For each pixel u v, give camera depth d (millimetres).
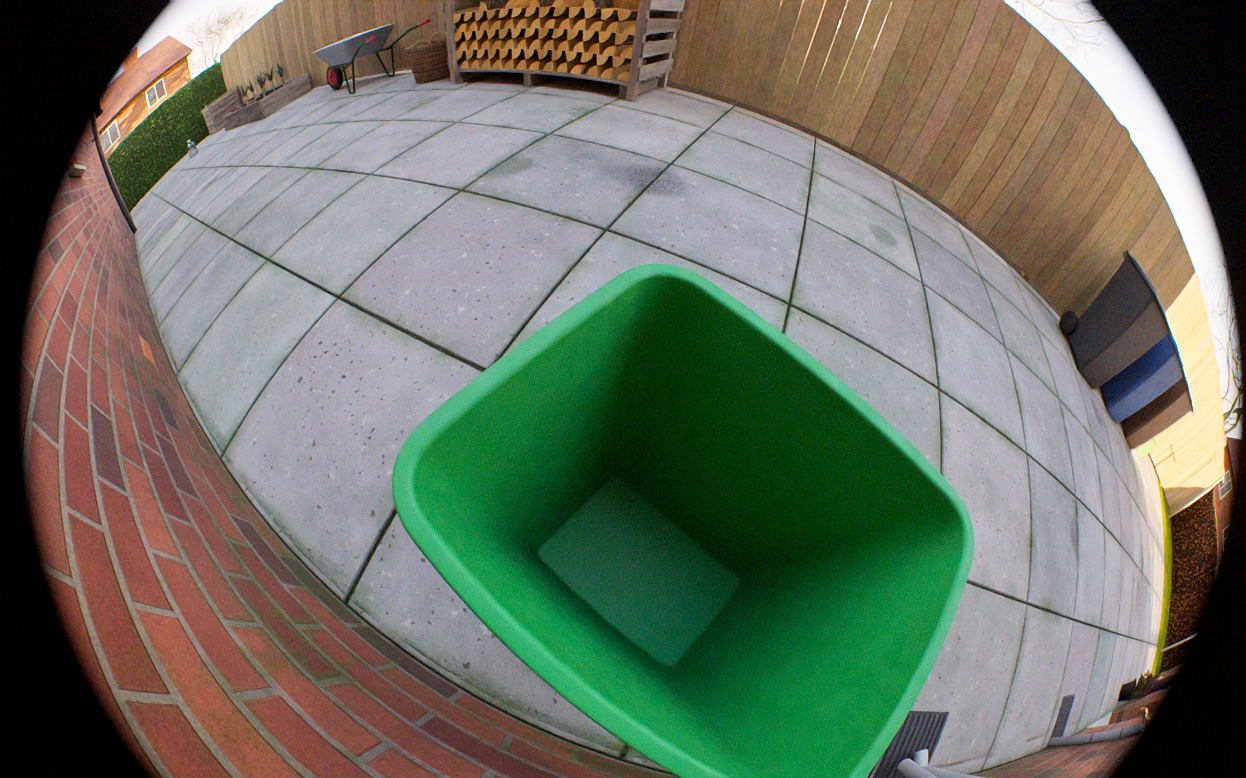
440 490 248
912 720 495
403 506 197
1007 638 580
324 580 544
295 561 531
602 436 513
